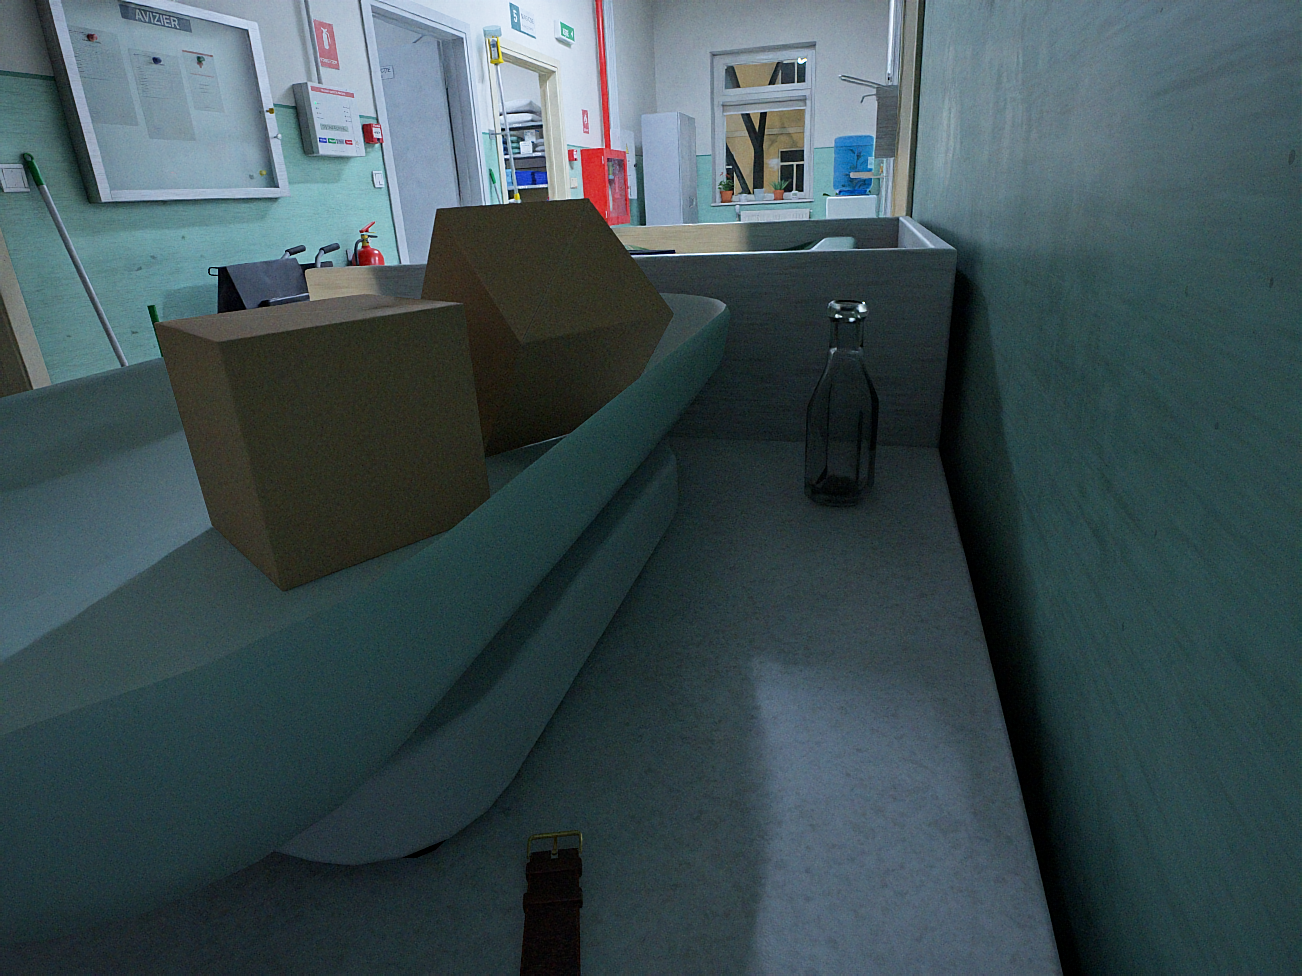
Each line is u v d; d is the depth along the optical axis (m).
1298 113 0.134
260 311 0.330
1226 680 0.151
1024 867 0.227
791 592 0.396
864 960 0.202
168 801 0.121
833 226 1.302
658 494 0.428
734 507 0.509
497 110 4.931
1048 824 0.273
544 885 0.227
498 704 0.247
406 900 0.228
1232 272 0.158
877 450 0.605
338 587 0.288
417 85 4.616
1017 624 0.348
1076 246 0.283
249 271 2.729
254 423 0.264
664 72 8.369
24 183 2.160
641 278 0.417
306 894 0.231
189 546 0.332
